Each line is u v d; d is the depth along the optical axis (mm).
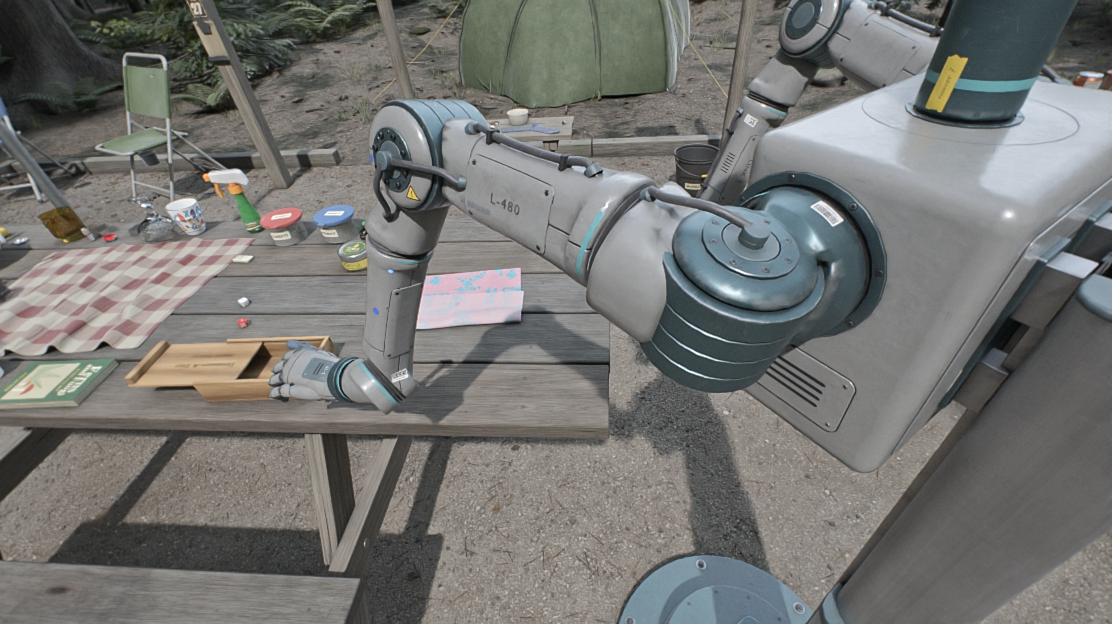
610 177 319
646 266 285
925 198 266
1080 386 275
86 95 5346
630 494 1510
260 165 3852
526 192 347
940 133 312
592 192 317
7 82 5479
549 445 1669
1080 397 277
